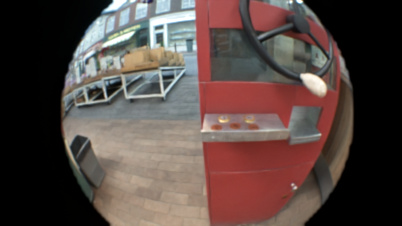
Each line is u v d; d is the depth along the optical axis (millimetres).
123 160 1230
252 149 360
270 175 410
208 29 235
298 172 408
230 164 390
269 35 198
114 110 2248
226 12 215
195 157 1306
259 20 216
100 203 677
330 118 300
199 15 221
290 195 496
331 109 287
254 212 571
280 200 514
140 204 826
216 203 512
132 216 702
